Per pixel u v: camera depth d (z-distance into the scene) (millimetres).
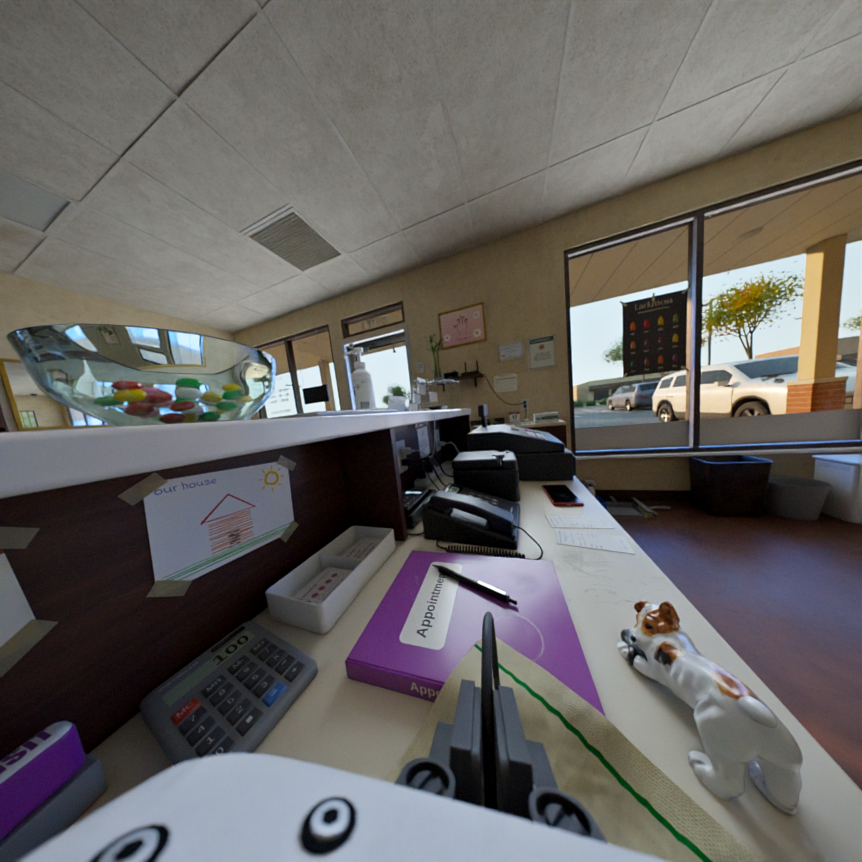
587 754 165
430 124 1319
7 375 2004
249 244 2017
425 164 1525
